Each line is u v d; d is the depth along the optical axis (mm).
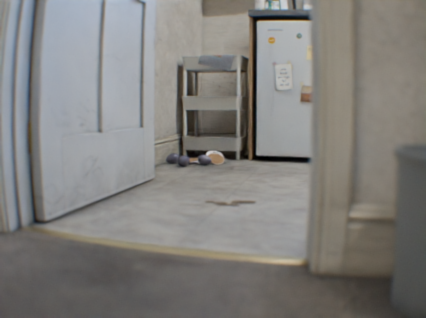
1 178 958
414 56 710
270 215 1247
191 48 2802
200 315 628
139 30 1632
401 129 735
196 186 1687
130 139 1595
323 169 765
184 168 2158
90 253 887
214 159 2328
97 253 890
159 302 669
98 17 1321
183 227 1117
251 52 2405
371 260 759
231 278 780
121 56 1508
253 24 2423
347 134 742
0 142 950
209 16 3011
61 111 1172
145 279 764
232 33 2989
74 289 692
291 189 1634
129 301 665
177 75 2558
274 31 2325
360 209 761
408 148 679
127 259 865
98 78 1364
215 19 3004
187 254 909
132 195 1501
